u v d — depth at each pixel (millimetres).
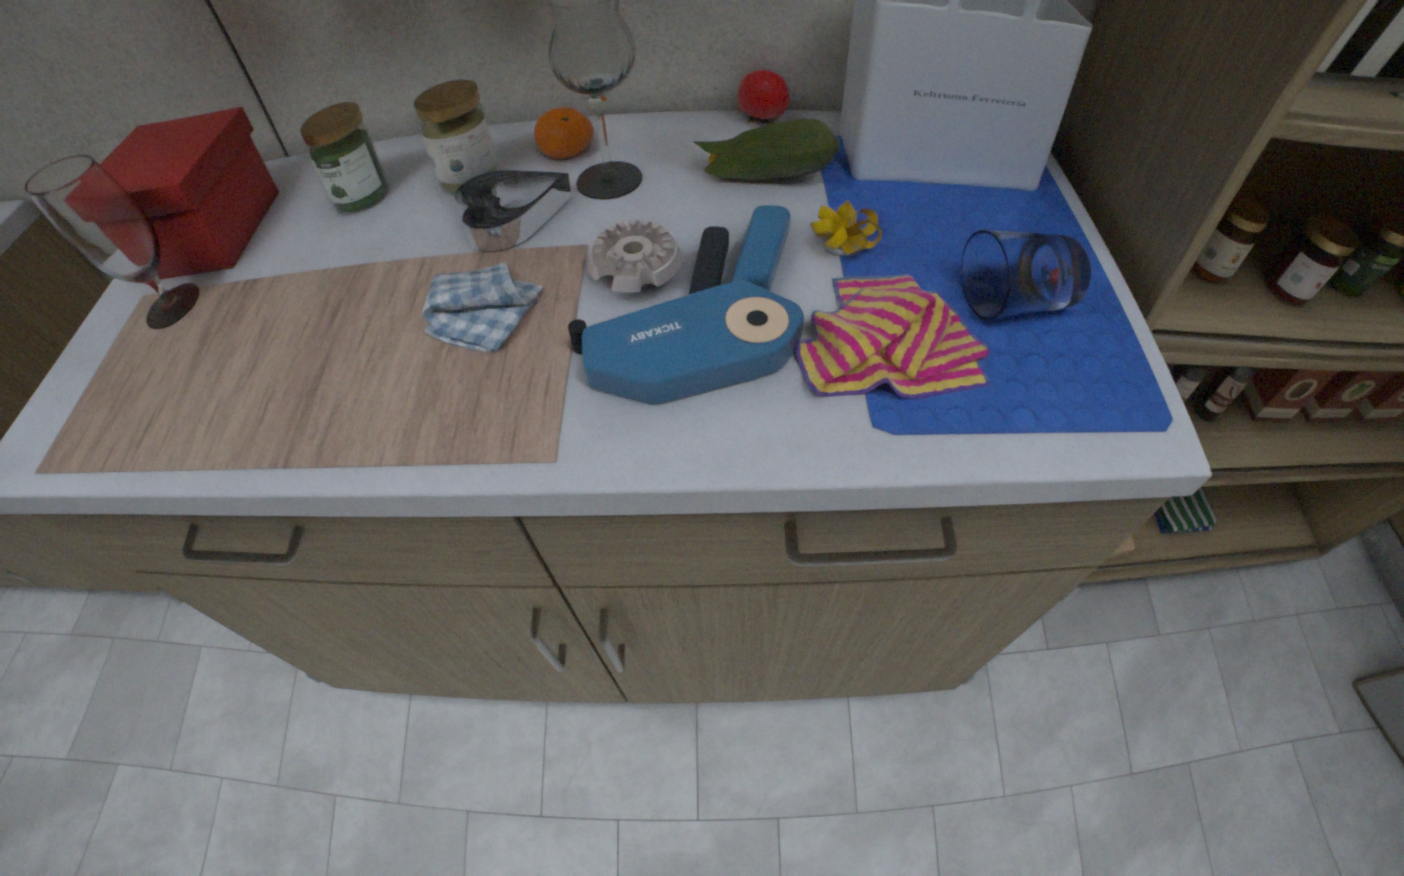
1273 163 801
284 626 868
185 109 717
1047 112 629
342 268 656
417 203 715
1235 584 1411
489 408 552
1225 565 1316
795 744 1266
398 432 541
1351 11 366
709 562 661
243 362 589
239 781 1181
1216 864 1079
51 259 841
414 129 799
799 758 1252
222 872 1079
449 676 1062
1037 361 578
